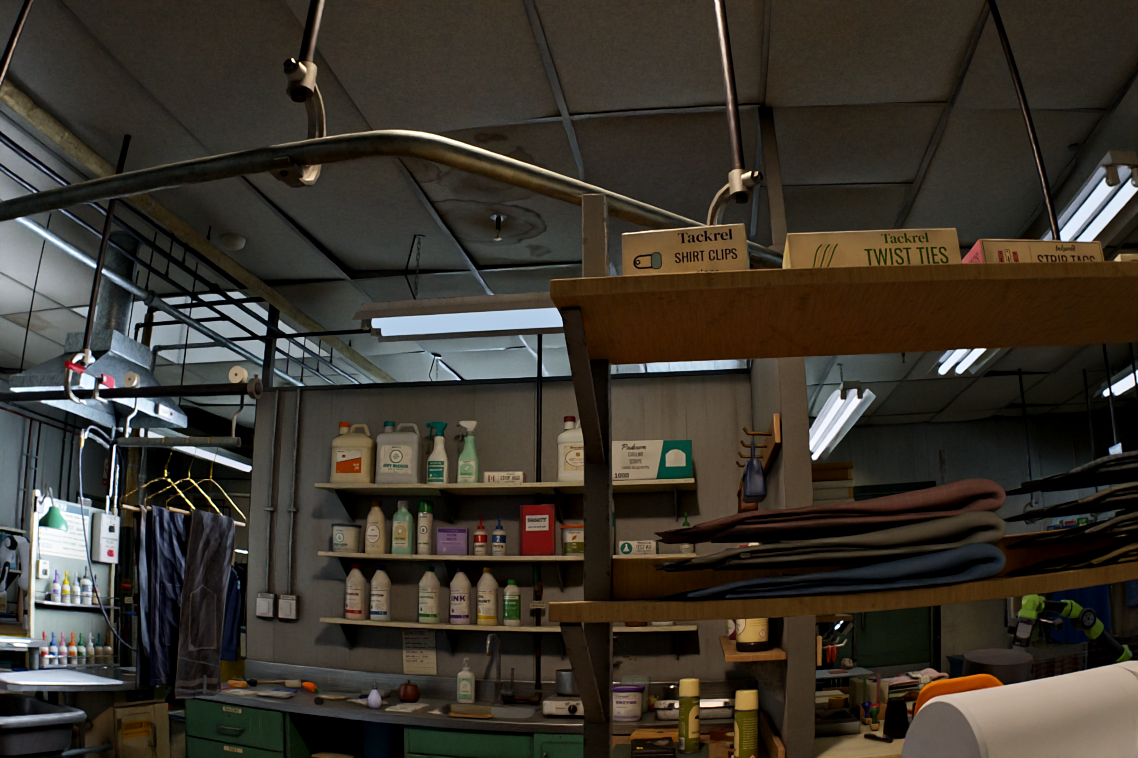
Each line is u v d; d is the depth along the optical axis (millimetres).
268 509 3793
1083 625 2011
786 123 2594
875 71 2243
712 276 788
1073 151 2551
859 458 7250
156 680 1861
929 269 755
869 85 2322
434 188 3066
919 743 293
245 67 2204
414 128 2611
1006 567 885
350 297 4141
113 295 3242
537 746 2822
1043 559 878
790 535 809
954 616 6719
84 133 2469
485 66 2279
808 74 2292
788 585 697
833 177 2915
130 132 2505
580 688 839
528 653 3461
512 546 3596
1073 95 2239
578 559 3336
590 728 901
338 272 3847
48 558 3016
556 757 2800
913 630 6826
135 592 3659
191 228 3101
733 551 708
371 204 3143
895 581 686
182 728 3704
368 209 3184
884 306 825
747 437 3558
